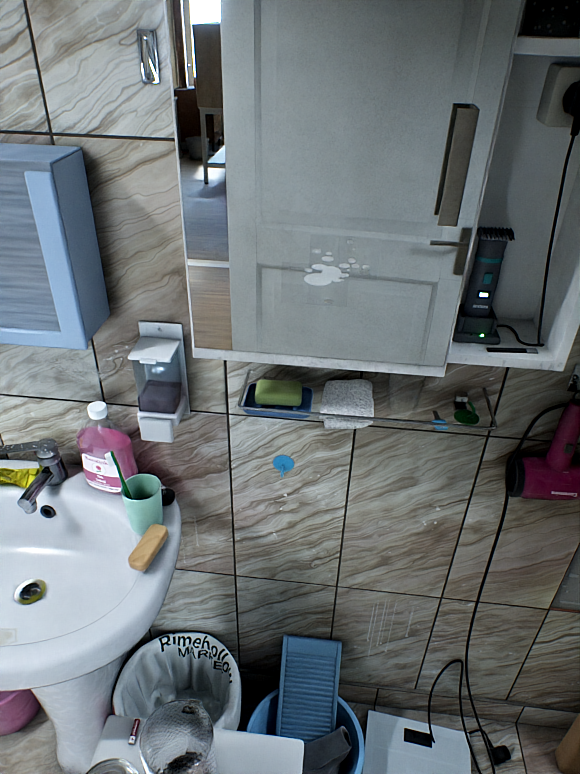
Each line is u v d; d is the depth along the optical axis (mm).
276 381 990
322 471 1166
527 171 797
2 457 1249
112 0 741
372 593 1371
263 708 1518
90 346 1055
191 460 1190
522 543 1218
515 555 1242
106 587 1130
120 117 822
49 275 854
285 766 1019
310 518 1248
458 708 1601
